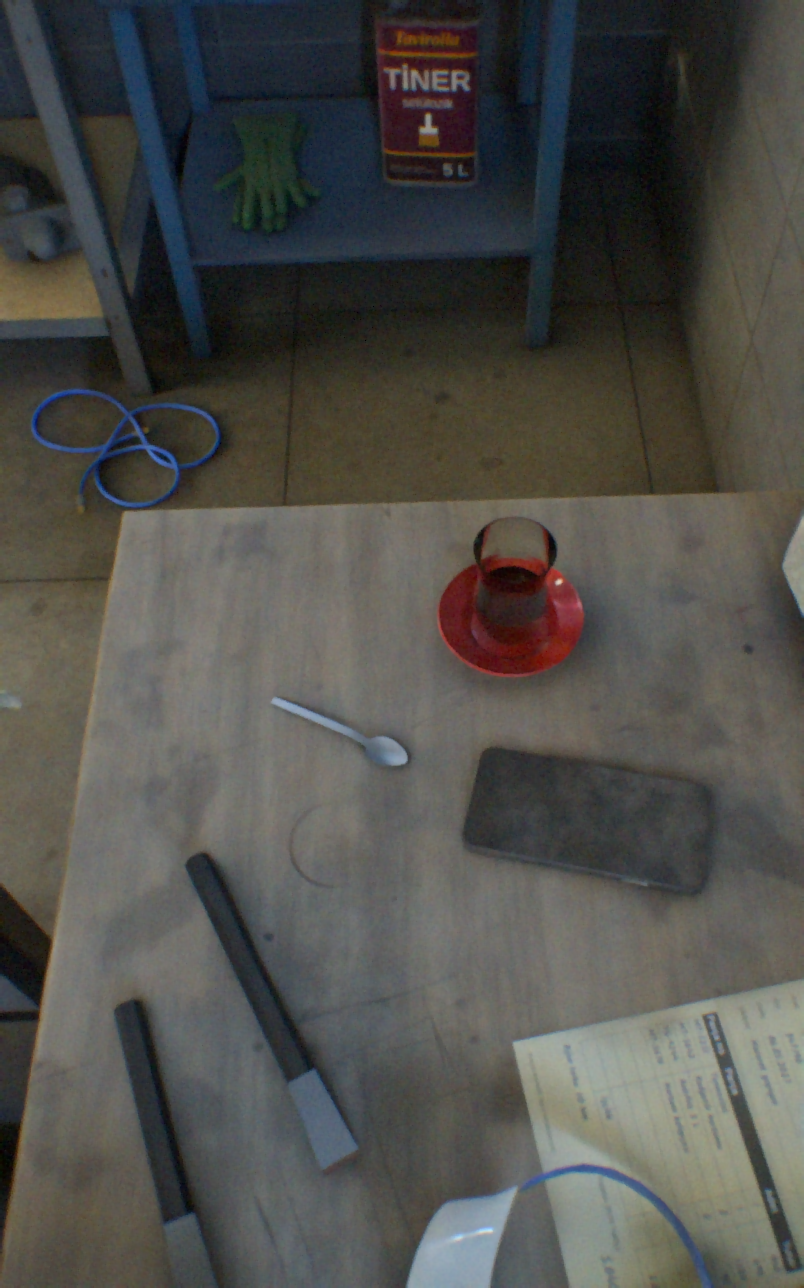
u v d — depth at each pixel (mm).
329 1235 590
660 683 772
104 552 1778
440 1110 623
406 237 1865
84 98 2142
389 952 672
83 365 2009
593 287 2108
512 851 697
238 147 2008
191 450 1894
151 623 804
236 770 739
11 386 1983
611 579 821
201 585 822
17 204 1825
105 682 778
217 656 788
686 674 776
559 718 758
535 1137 614
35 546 1786
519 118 2046
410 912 685
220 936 667
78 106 2155
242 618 806
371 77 2124
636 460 1870
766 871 697
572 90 2158
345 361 2007
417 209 1905
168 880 698
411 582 821
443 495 1834
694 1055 637
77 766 1571
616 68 2124
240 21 2030
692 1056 636
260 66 2100
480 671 779
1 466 1880
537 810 711
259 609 810
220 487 1849
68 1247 588
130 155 2052
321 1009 654
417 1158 610
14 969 1090
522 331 2044
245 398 1960
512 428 1913
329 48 2076
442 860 703
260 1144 615
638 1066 634
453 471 1862
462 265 2147
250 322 2066
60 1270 583
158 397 1963
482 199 1918
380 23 1716
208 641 795
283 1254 585
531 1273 579
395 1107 624
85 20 2020
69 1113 624
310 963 669
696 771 735
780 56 1458
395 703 766
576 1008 653
